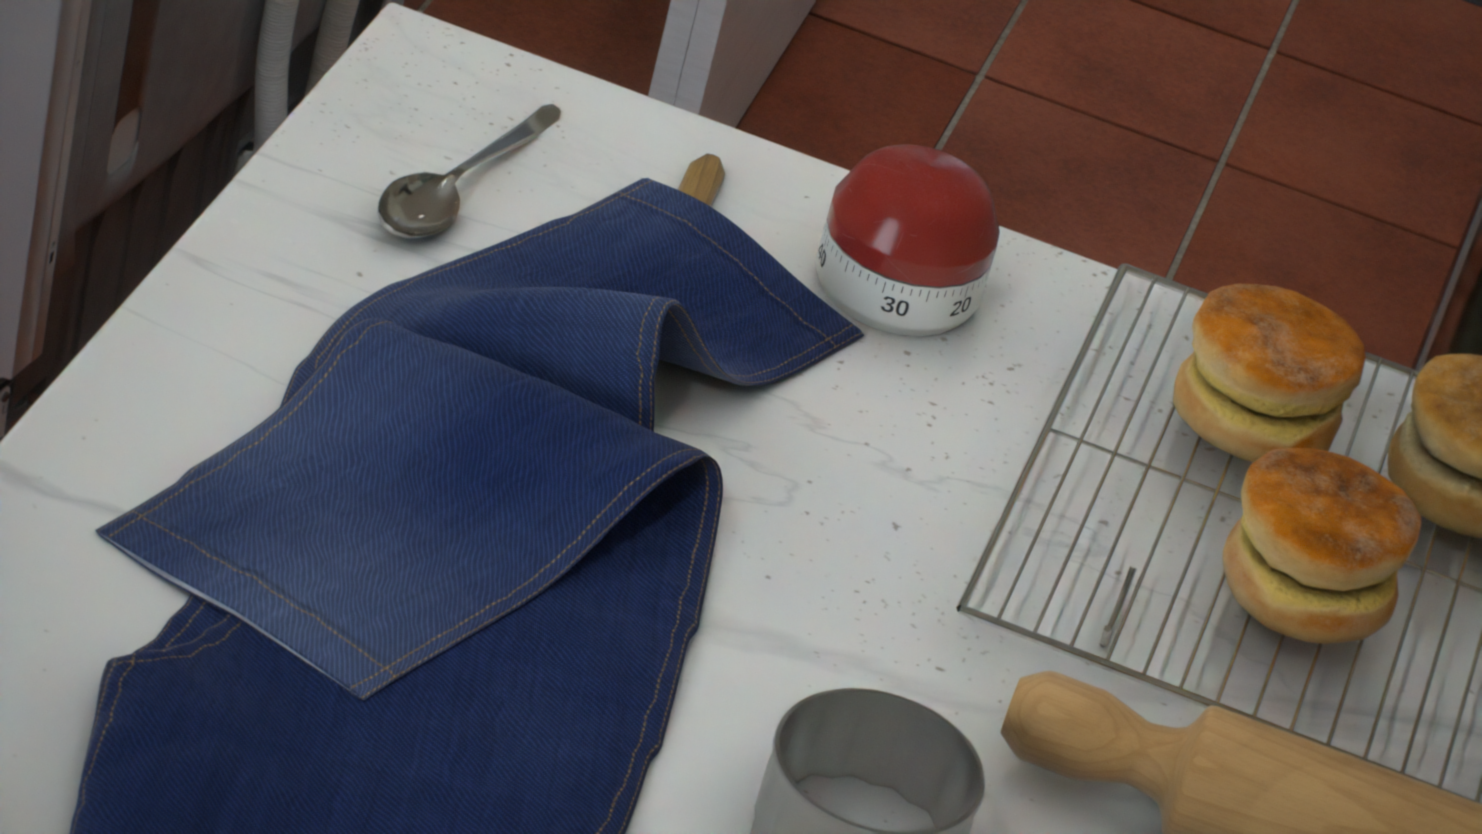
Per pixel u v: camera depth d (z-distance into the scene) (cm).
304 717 130.0
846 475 148.0
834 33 356.7
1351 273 343.1
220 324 147.1
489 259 153.7
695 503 143.4
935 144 345.4
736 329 153.3
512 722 132.1
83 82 269.4
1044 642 139.8
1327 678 144.4
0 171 268.7
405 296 149.8
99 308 292.9
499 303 146.2
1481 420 148.8
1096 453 152.6
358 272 151.6
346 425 141.8
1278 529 140.8
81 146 273.6
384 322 145.1
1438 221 353.3
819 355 153.4
